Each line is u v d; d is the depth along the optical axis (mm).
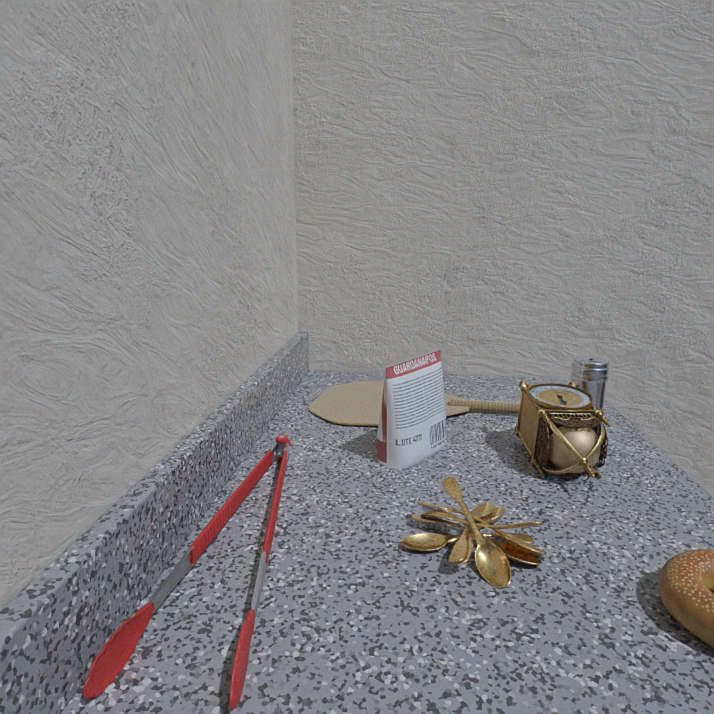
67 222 333
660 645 355
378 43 902
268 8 766
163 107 456
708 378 981
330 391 901
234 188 646
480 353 1015
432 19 884
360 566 443
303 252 1003
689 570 384
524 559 450
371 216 974
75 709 306
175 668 337
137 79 411
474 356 1018
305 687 324
